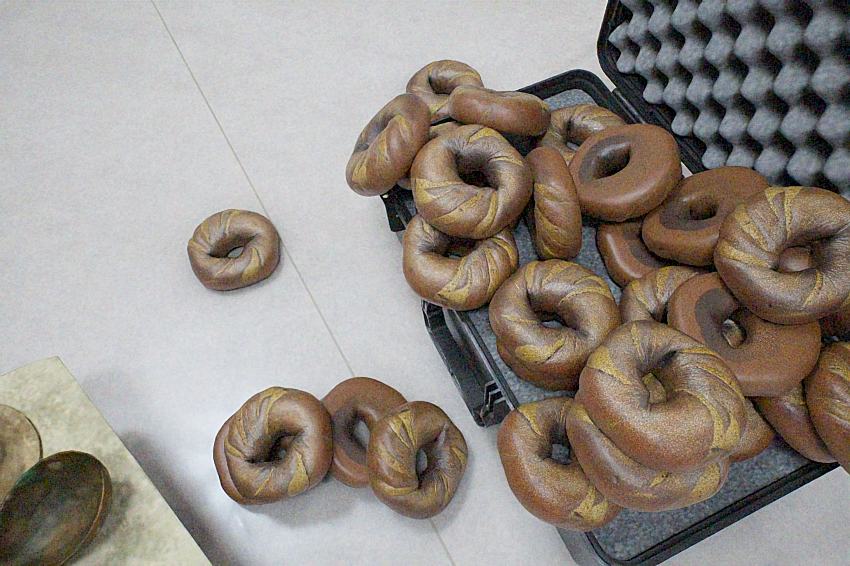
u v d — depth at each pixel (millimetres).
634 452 427
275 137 938
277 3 1083
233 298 808
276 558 658
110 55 1029
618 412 429
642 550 535
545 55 1009
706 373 451
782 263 529
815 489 680
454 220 585
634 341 465
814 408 497
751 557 649
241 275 793
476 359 674
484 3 1072
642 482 433
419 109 632
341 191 887
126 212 877
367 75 996
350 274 821
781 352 497
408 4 1075
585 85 786
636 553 534
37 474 534
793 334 504
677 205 611
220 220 821
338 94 978
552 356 544
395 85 984
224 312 798
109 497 514
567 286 575
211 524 676
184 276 825
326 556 658
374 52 1021
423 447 678
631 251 635
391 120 632
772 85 574
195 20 1066
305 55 1021
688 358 462
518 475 500
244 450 637
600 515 496
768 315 498
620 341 462
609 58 768
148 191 894
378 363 760
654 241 599
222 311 799
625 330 471
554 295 578
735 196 571
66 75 1008
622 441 430
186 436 722
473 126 617
